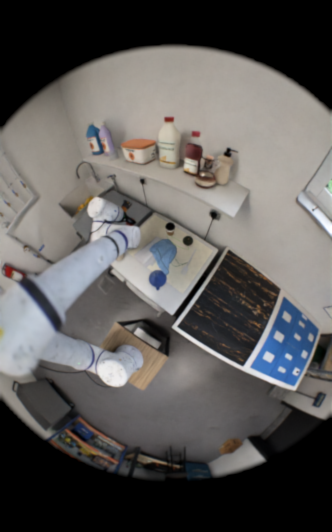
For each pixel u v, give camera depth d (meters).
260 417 0.807
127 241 0.499
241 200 0.474
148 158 0.547
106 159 0.632
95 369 0.445
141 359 0.677
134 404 1.052
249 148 0.348
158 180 0.511
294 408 0.526
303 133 0.138
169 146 0.432
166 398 1.122
